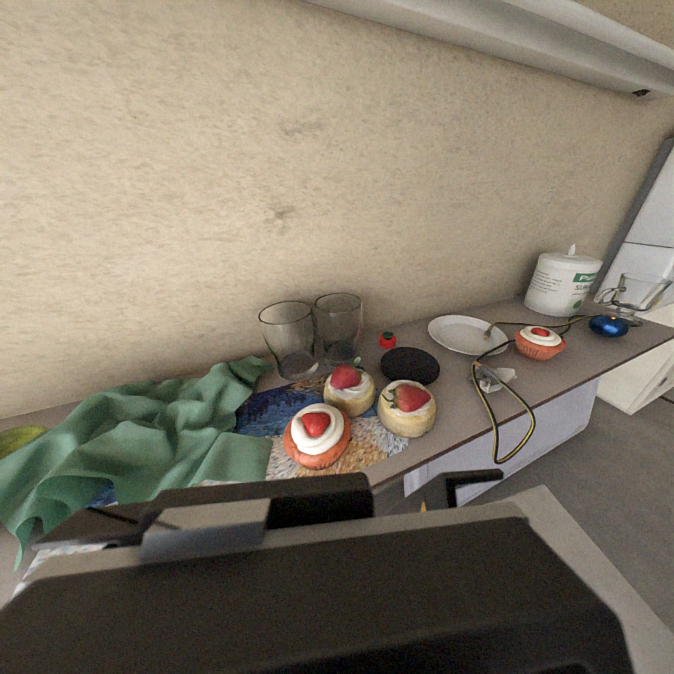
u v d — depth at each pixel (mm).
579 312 619
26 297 289
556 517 204
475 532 52
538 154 509
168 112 269
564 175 569
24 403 337
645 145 642
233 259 362
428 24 308
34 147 242
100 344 342
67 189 264
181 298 357
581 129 526
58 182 259
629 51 399
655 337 509
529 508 210
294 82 300
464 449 727
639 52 402
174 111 270
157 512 53
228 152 305
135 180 282
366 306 505
